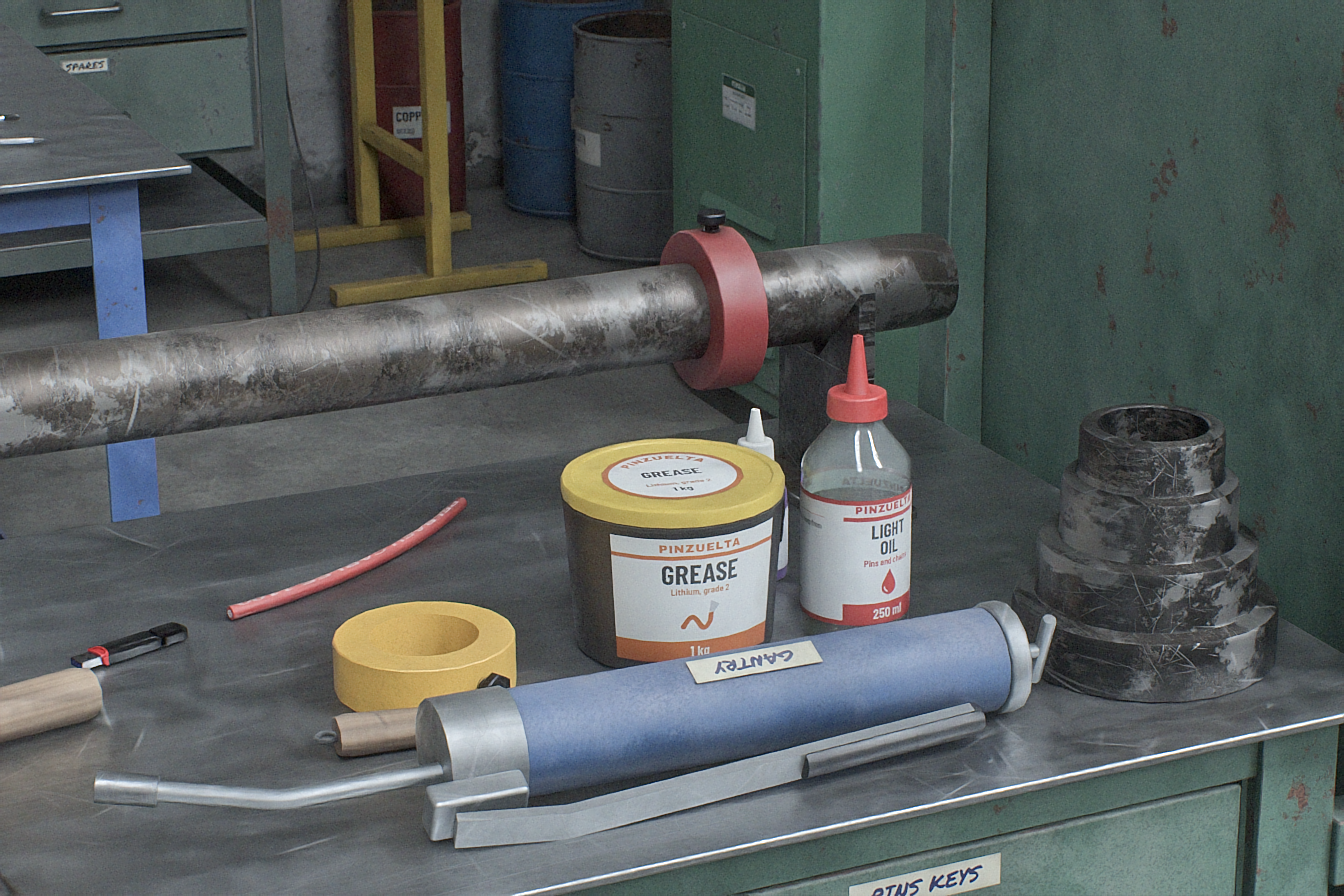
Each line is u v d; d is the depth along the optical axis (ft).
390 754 5.142
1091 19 6.183
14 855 4.794
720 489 5.431
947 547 6.053
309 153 19.286
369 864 4.754
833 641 5.111
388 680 5.249
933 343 6.796
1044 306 6.520
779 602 5.782
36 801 4.979
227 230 16.631
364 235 18.547
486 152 19.804
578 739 4.889
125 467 9.094
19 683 5.190
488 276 17.601
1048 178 6.428
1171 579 5.285
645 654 5.427
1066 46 6.286
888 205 14.031
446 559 6.012
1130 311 6.207
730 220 14.752
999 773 5.051
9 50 10.363
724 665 5.023
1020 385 6.663
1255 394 5.840
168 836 4.853
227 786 4.768
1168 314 6.079
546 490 6.391
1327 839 5.473
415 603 5.530
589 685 4.946
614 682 4.959
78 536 6.153
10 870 4.744
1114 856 5.306
